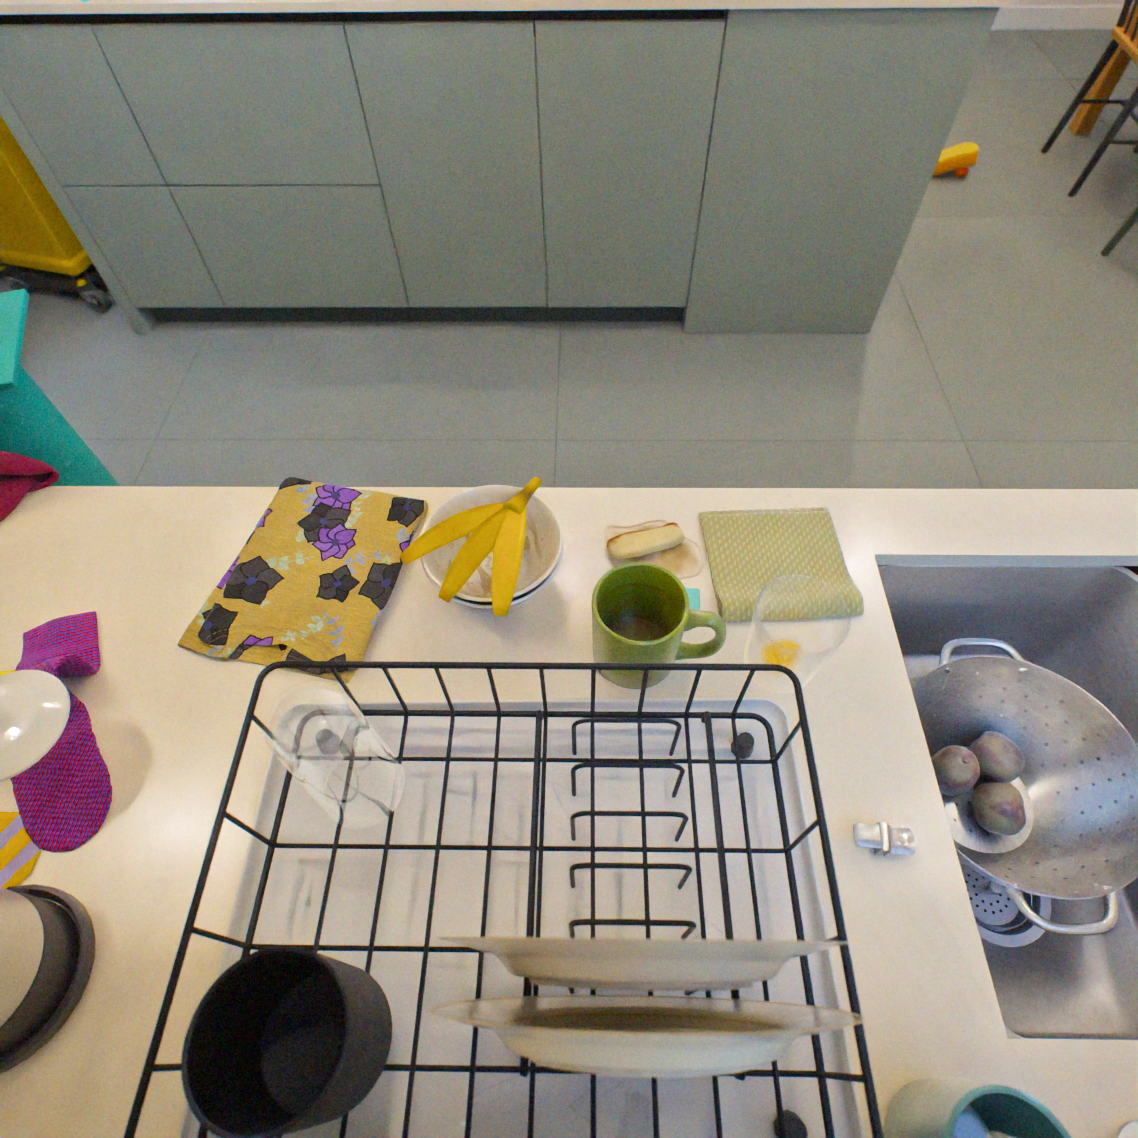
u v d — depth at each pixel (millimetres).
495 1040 503
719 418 2147
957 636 877
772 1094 484
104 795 602
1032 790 795
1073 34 3712
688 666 529
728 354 2312
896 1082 489
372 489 796
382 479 2023
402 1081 490
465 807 594
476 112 1820
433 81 1763
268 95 1793
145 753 627
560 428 2130
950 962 530
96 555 749
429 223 2067
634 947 317
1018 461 2037
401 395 2218
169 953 538
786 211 2025
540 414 2164
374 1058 438
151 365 2310
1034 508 771
